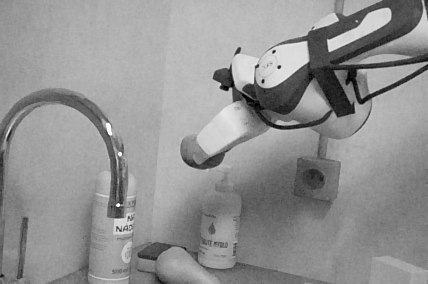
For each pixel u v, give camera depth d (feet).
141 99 5.712
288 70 3.975
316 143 5.533
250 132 4.486
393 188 5.355
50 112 4.858
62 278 5.155
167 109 5.955
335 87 3.967
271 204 5.704
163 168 6.014
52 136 4.909
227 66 5.737
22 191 4.744
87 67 5.109
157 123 5.949
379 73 5.320
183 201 5.974
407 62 3.605
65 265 5.223
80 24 4.982
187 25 5.829
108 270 5.001
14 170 4.655
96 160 5.347
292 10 5.512
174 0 5.851
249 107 4.682
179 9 5.842
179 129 5.932
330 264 5.575
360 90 4.194
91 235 5.050
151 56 5.741
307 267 5.642
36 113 4.748
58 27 4.804
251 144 5.721
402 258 5.375
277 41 5.574
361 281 5.500
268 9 5.578
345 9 5.369
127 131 5.617
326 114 4.103
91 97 5.194
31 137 4.741
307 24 5.480
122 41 5.401
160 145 6.005
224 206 5.532
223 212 5.537
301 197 5.612
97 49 5.172
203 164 4.806
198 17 5.789
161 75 5.897
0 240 4.177
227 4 5.693
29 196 4.806
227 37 5.716
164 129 5.980
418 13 3.697
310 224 5.604
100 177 4.980
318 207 5.570
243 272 5.590
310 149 5.554
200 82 5.830
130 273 5.361
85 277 5.210
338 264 5.552
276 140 5.645
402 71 5.260
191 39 5.827
